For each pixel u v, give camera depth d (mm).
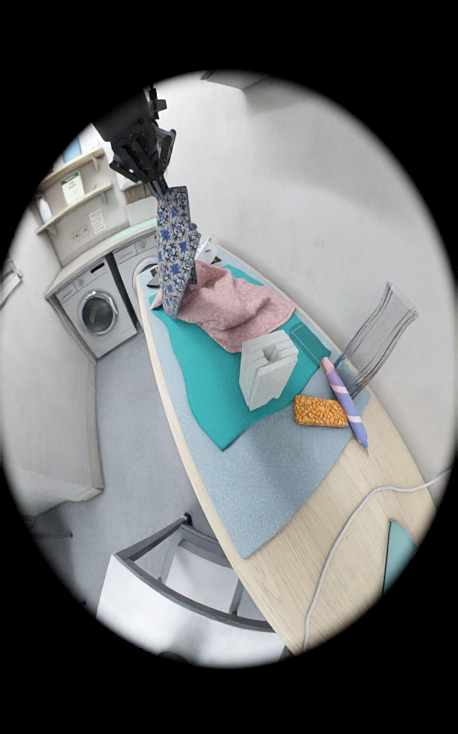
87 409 1021
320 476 204
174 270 270
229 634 126
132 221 1164
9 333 307
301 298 420
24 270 410
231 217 530
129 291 1277
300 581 130
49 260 719
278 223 366
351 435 233
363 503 170
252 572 147
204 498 207
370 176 115
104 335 1312
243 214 467
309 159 191
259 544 162
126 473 911
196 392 281
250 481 210
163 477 926
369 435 236
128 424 1104
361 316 267
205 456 229
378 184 111
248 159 314
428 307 117
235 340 321
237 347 320
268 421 257
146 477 915
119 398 1218
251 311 374
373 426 244
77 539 560
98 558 540
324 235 268
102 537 634
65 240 834
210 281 468
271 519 179
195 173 571
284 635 81
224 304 369
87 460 788
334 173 169
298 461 220
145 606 145
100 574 478
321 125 120
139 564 596
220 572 447
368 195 139
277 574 142
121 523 722
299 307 435
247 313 349
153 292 466
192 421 258
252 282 471
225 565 475
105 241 1065
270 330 353
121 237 970
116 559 192
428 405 146
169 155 126
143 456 989
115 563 186
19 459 249
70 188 536
